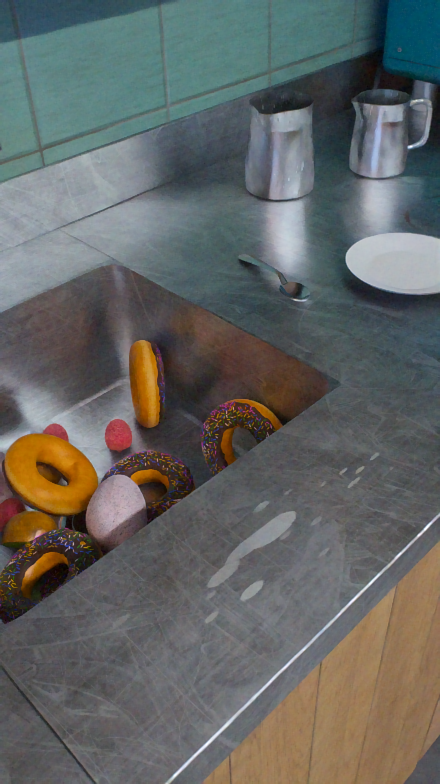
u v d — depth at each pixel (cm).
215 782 51.3
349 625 49.6
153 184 99.2
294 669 45.6
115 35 85.5
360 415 62.2
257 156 93.1
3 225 85.6
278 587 49.0
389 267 80.2
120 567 50.7
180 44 92.7
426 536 53.2
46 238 89.4
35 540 67.5
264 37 102.3
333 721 66.7
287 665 44.6
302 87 111.7
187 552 51.5
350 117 119.2
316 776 71.7
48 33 79.5
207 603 48.2
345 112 121.2
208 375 81.7
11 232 86.8
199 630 46.6
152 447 85.0
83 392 91.2
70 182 89.6
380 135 96.3
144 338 88.4
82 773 39.9
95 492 69.8
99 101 88.0
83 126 88.0
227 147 106.0
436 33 107.9
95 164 91.0
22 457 72.9
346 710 68.3
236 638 46.1
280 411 74.8
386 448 59.0
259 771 57.5
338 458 58.3
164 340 85.1
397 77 128.0
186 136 99.5
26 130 82.9
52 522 71.4
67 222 91.9
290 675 45.6
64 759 40.6
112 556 51.4
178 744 41.0
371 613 59.8
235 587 49.1
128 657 45.3
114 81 88.2
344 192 96.9
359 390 64.8
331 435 60.4
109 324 88.9
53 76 82.2
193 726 41.8
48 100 83.1
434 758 126.7
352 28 114.6
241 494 55.6
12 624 47.4
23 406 85.2
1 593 64.3
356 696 68.6
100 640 46.3
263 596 48.5
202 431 78.4
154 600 48.5
